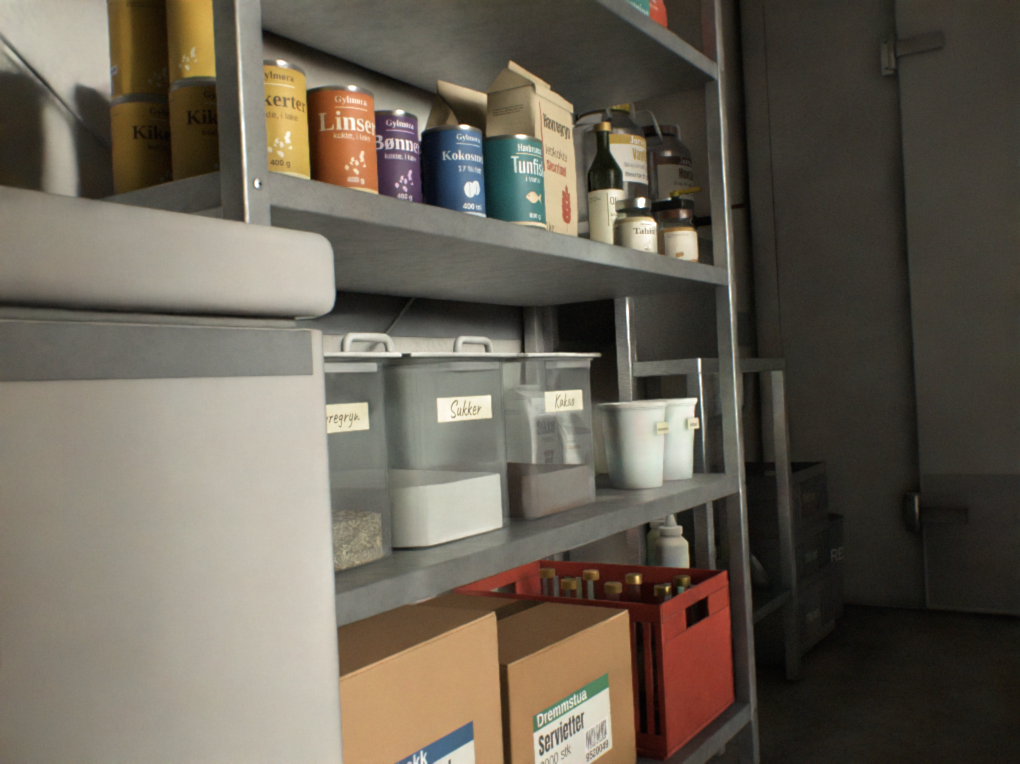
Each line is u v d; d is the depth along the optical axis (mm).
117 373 515
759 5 3275
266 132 855
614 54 1655
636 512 1452
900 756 1893
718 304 1835
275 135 905
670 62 1712
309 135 998
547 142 1417
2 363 463
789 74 3227
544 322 2126
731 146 3241
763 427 3298
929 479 2964
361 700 978
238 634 577
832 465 3181
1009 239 2838
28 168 1160
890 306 3076
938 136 2932
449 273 1415
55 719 478
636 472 1655
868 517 3125
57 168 1192
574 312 2267
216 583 565
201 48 954
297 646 616
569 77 1767
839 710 2167
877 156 3087
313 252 639
